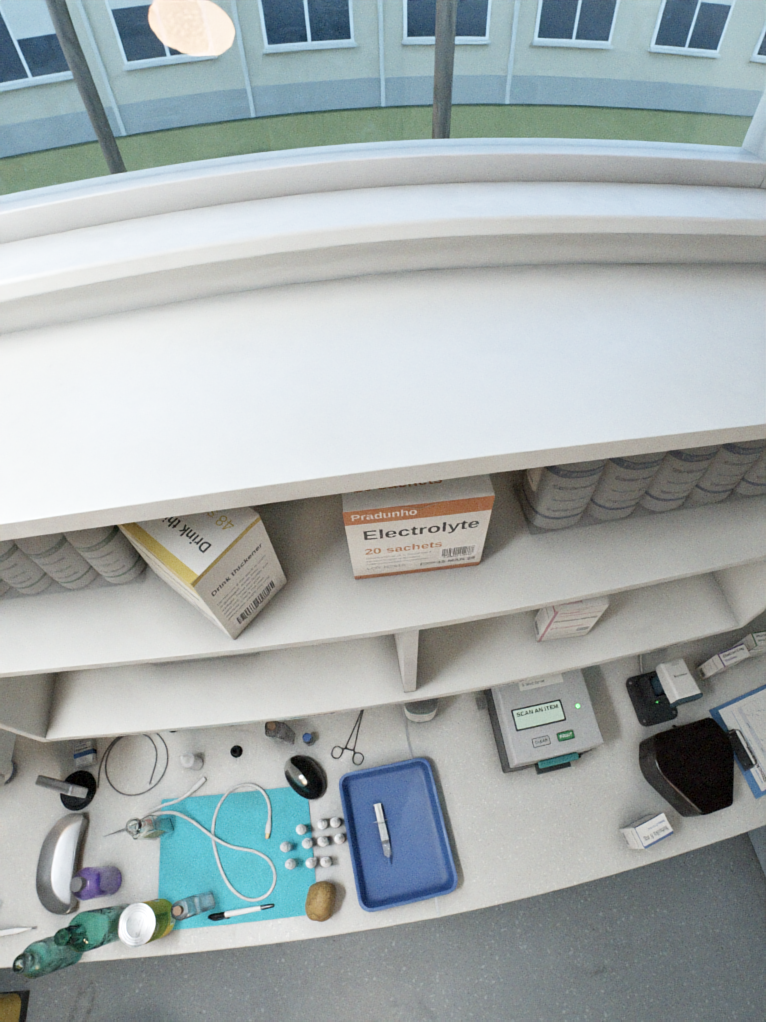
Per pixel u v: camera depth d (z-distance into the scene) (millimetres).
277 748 1107
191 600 492
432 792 1026
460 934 1510
